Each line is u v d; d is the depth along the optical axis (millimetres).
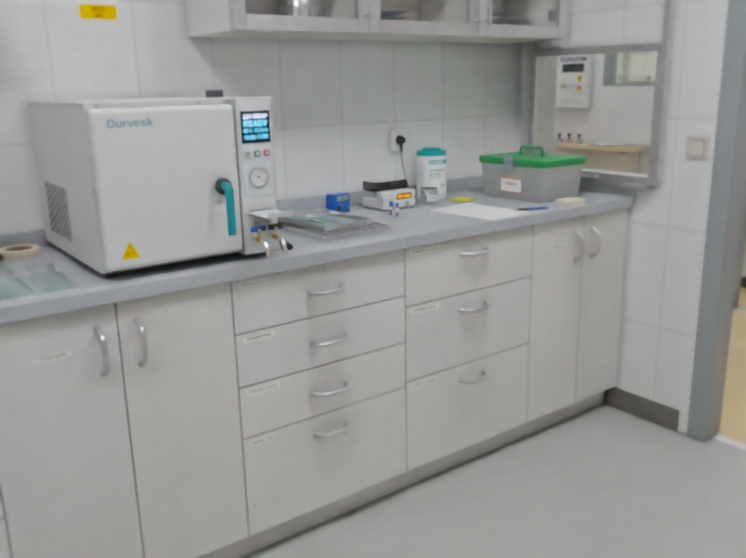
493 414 2639
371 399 2277
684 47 2606
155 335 1812
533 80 3142
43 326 1649
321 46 2616
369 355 2237
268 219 1947
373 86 2782
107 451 1796
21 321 1619
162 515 1920
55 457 1722
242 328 1955
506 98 3212
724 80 2502
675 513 2345
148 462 1867
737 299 4394
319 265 2063
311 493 2206
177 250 1812
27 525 1714
